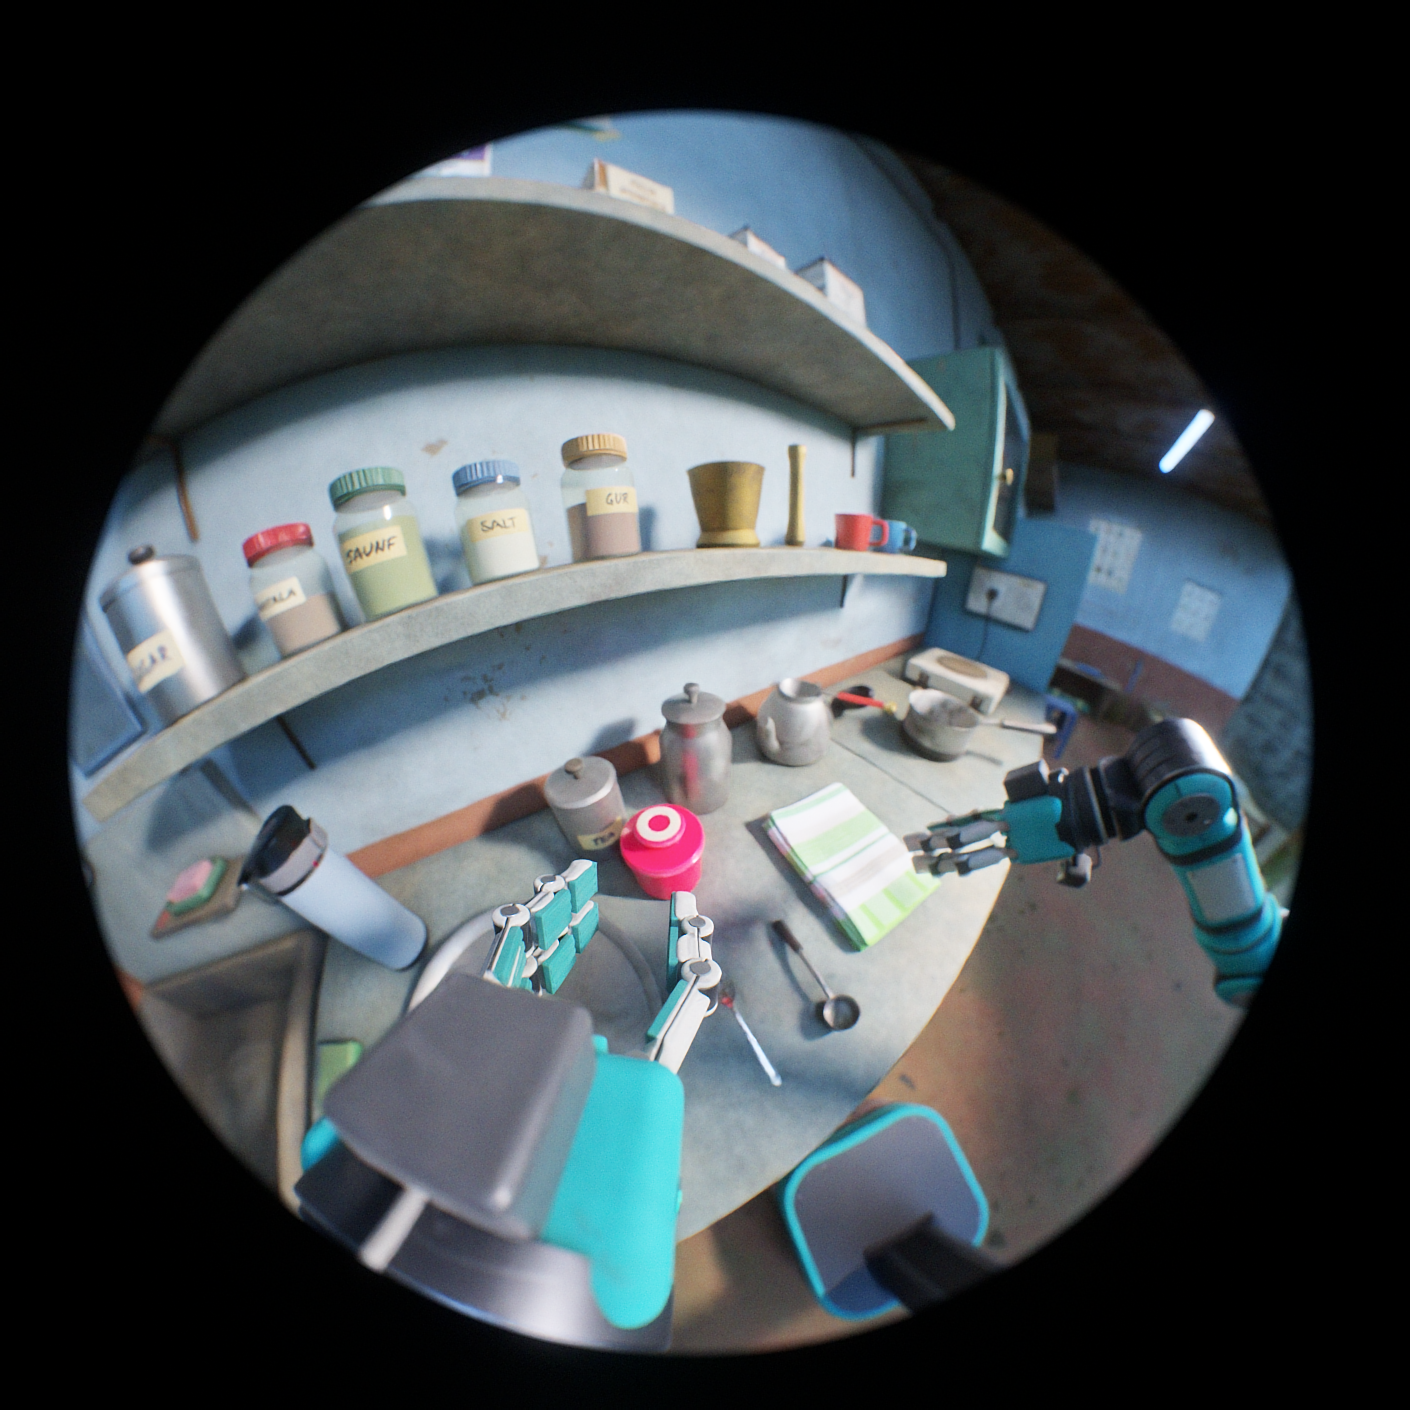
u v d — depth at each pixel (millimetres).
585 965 290
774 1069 195
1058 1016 466
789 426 397
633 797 524
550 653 400
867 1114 401
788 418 387
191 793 122
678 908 136
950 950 256
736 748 622
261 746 199
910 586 877
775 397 355
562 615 385
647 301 151
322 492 152
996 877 314
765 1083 186
